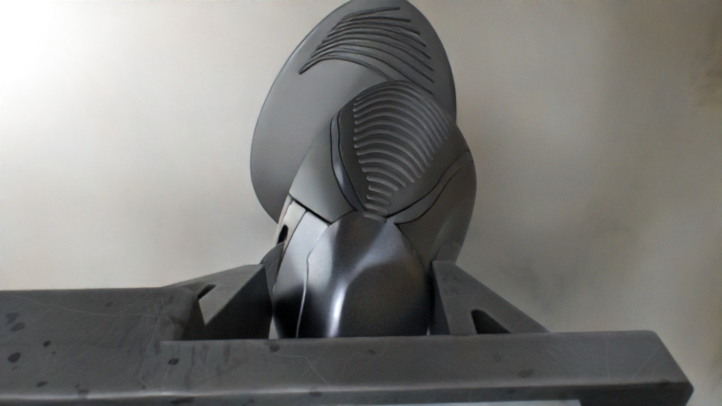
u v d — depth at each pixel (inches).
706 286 8.99
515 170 8.02
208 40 6.93
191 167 7.12
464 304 3.74
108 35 6.70
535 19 7.73
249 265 4.16
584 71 8.00
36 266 6.93
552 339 2.11
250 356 2.04
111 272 7.12
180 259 7.27
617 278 8.64
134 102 6.87
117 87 6.81
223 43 6.97
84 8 6.60
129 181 7.00
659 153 8.45
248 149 7.23
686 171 8.59
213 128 7.10
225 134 7.14
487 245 8.11
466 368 1.98
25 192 6.78
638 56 8.13
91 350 2.07
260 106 7.18
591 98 8.08
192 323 2.36
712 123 8.55
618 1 7.94
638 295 8.76
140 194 7.05
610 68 8.07
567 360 2.01
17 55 6.54
